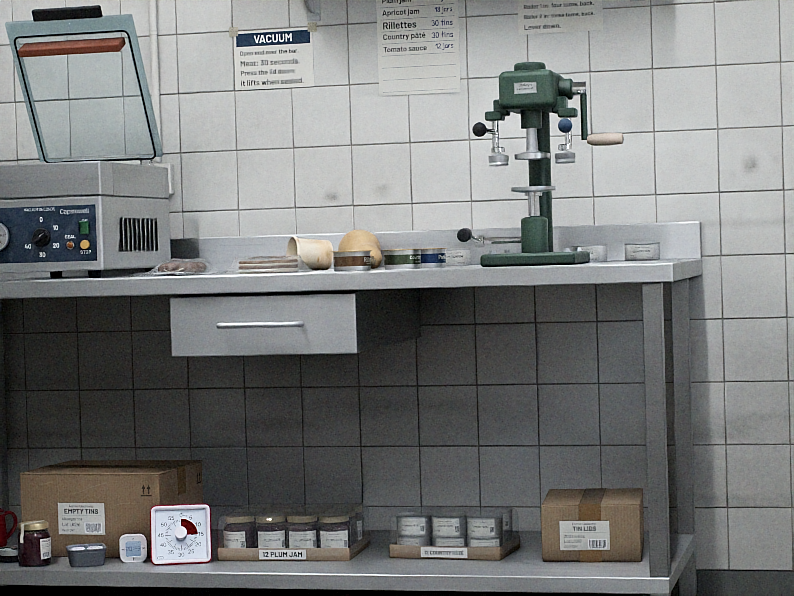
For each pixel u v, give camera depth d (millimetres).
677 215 4590
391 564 4229
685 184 4583
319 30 4791
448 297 4734
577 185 4646
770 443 4555
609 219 4630
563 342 4668
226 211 4868
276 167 4831
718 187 4565
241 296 4142
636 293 4620
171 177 4876
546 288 4673
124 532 4431
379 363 4783
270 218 4840
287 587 4156
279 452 4855
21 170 4395
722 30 4549
